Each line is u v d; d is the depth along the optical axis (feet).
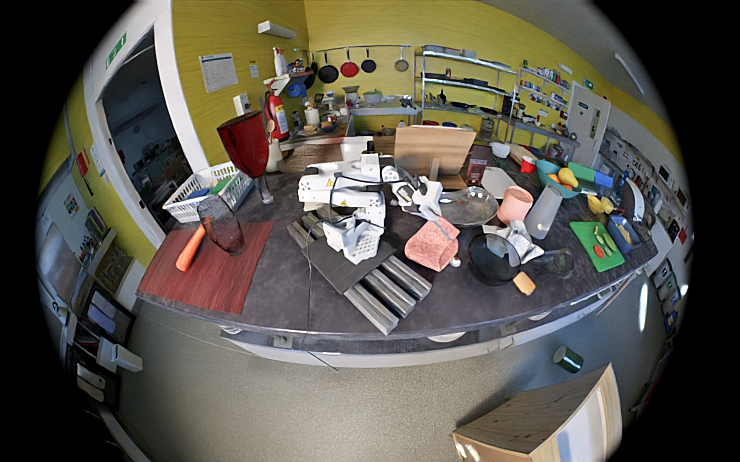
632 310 2.350
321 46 5.966
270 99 3.370
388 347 2.488
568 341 3.024
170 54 0.918
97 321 1.816
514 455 0.737
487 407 2.644
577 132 6.192
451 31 5.058
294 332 1.134
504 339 2.541
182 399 2.575
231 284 1.374
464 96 7.405
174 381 2.865
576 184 1.504
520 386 2.742
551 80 5.083
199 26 1.036
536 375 2.782
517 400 2.122
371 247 1.336
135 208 2.729
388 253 1.359
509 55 5.203
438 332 1.108
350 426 2.765
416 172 2.154
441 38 5.425
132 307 3.896
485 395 2.846
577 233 1.432
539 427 0.875
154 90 5.816
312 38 5.628
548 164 2.059
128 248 4.040
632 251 1.072
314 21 4.984
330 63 6.615
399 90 7.562
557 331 3.333
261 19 2.383
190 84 1.502
